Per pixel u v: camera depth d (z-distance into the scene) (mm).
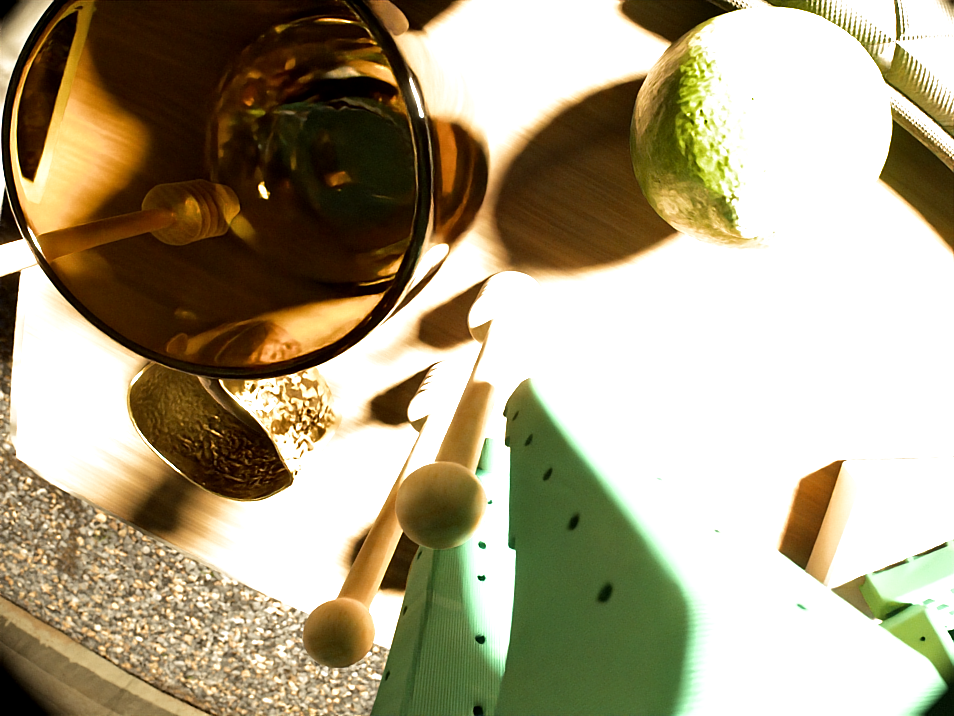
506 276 154
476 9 131
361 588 92
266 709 1776
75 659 1689
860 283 148
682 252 152
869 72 84
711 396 171
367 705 1641
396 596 236
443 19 133
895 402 163
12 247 93
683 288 157
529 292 148
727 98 86
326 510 217
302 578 240
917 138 118
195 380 192
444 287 167
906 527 163
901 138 130
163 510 233
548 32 132
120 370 200
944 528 161
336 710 1681
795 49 82
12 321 1132
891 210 138
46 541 1501
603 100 137
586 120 140
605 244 154
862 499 160
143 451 218
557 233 155
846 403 166
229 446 188
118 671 1750
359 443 199
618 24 129
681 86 92
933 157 130
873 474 163
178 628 1595
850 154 84
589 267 158
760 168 87
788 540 193
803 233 99
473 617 68
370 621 85
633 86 135
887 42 101
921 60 101
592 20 129
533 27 132
